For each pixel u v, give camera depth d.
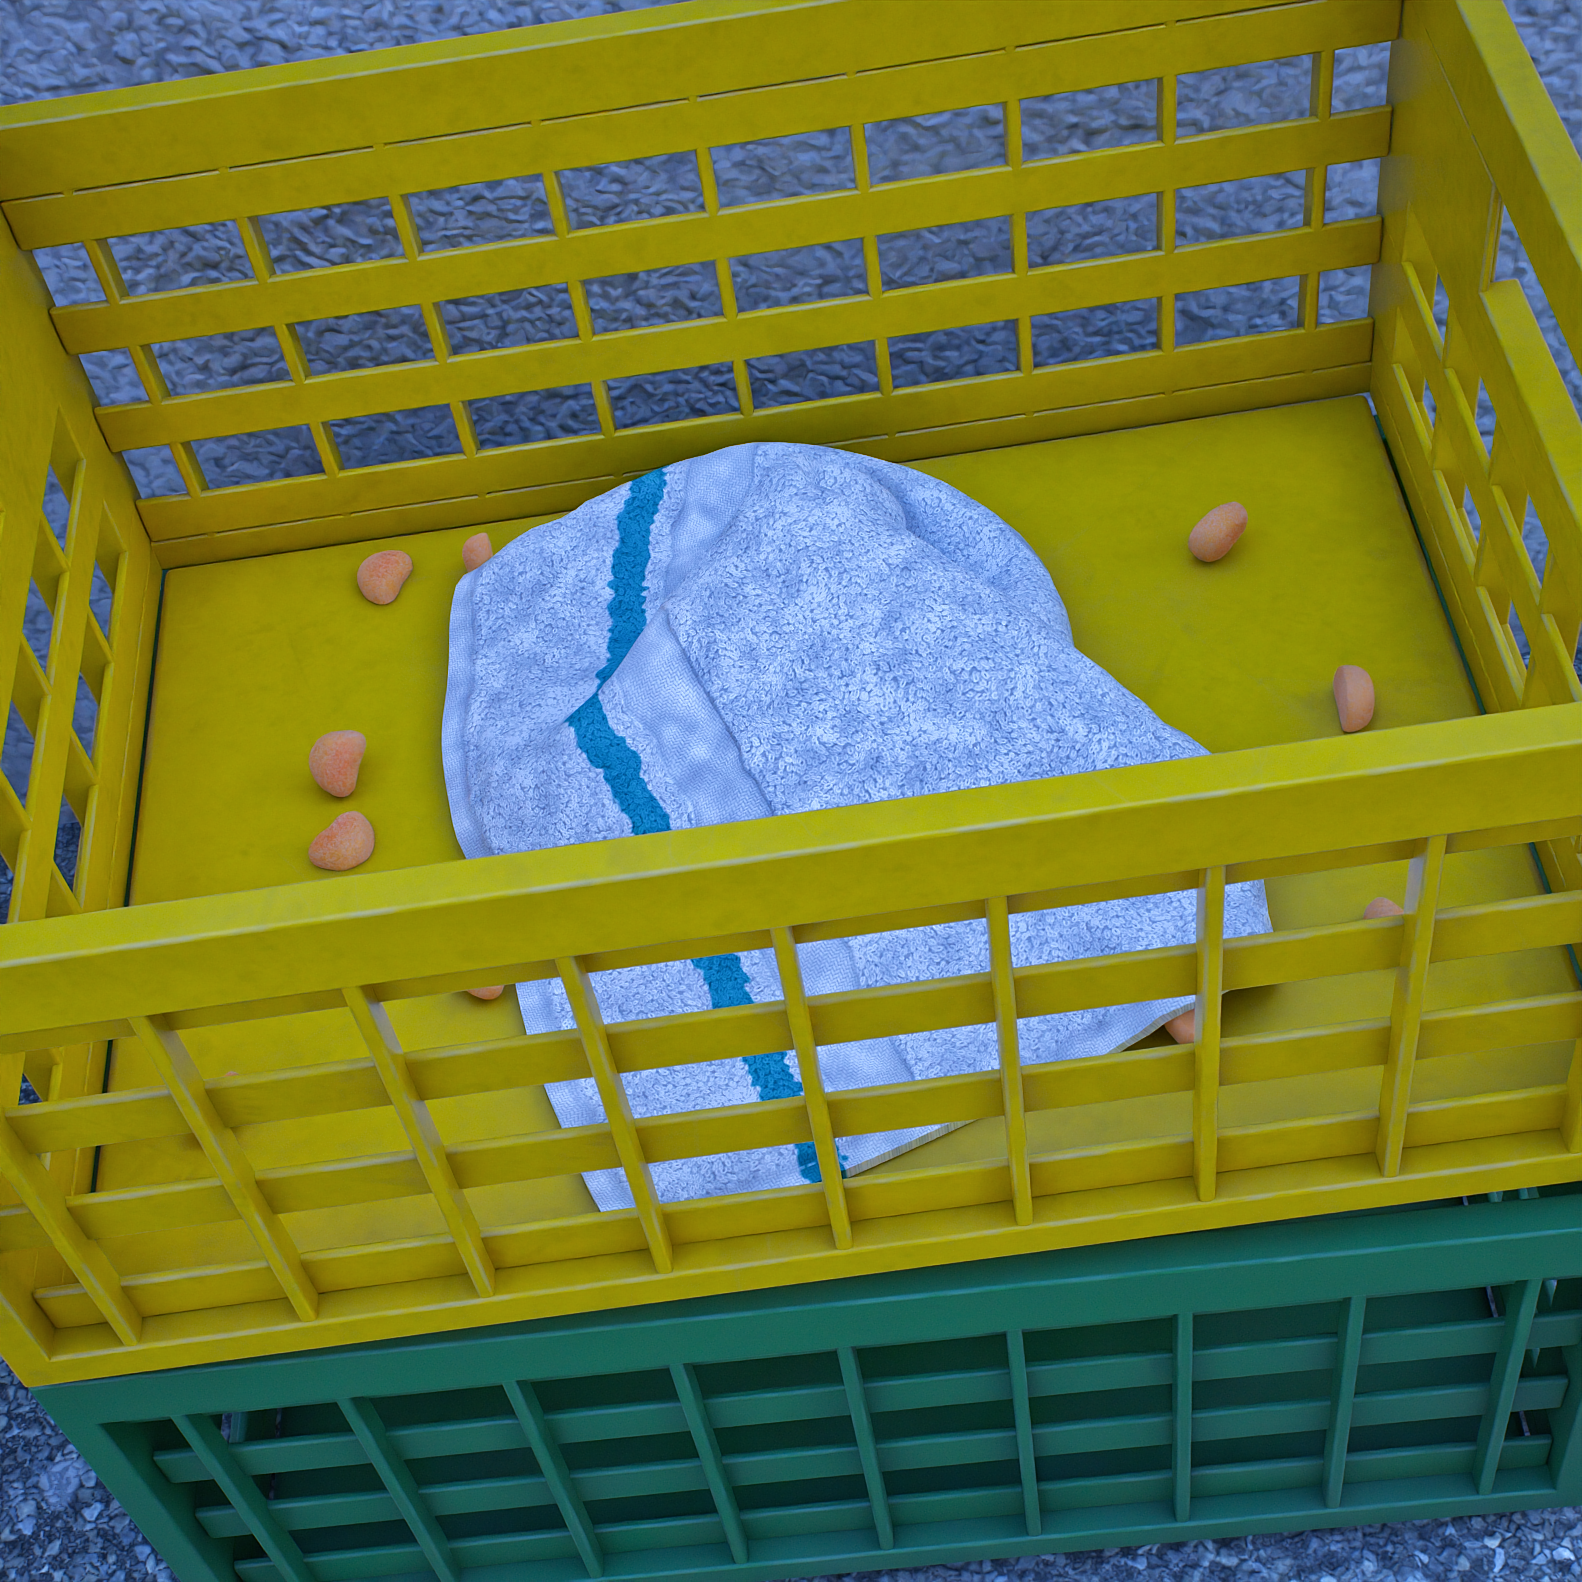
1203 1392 0.729
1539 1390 0.655
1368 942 0.501
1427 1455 0.684
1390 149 0.680
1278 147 0.676
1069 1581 0.713
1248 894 0.606
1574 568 0.563
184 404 0.713
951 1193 0.564
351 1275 0.571
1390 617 0.684
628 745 0.639
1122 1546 0.704
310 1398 0.609
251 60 0.700
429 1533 0.680
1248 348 0.729
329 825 0.683
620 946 0.469
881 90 0.651
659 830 0.632
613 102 0.647
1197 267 0.705
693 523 0.726
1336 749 0.452
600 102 0.647
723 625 0.640
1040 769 0.614
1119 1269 0.582
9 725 0.909
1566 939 0.506
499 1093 0.618
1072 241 0.762
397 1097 0.504
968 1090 0.532
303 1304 0.566
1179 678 0.679
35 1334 0.567
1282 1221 0.762
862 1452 0.650
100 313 0.686
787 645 0.633
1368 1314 0.739
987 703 0.617
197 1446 0.628
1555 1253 0.582
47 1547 0.760
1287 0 0.641
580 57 0.636
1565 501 0.563
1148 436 0.743
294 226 0.744
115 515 0.721
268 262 0.683
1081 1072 0.530
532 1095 0.616
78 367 0.707
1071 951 0.607
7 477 0.632
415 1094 0.512
